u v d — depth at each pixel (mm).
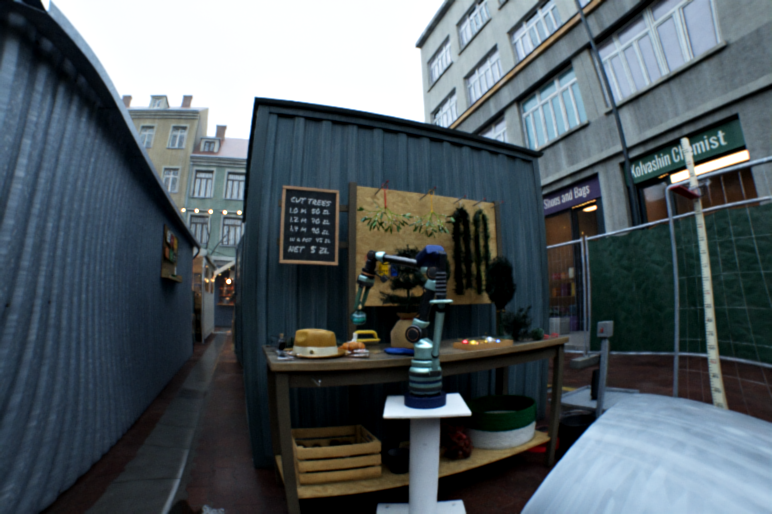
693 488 191
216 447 2147
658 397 312
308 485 1413
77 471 1421
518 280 2927
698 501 185
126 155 2175
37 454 1209
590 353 4903
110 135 1784
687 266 3412
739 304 2855
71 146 1309
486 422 1875
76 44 1089
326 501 1593
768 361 2672
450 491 1702
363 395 2303
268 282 2187
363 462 1528
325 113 2461
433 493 1336
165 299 4021
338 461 1486
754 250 2779
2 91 981
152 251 3331
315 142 2433
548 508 243
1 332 1015
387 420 2335
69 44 1088
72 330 1401
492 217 2638
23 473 1154
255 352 2064
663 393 2672
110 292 2009
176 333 4665
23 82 1035
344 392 2258
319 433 1751
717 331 2992
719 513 178
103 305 1834
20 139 1041
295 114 2376
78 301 1463
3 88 984
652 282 3934
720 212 3044
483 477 1847
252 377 2030
